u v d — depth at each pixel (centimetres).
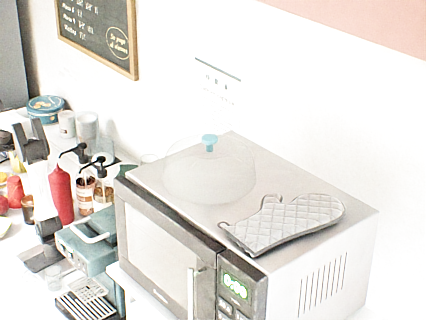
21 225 254.4
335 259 147.0
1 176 280.2
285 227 141.7
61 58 287.8
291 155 198.1
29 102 292.6
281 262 136.5
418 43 149.7
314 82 182.0
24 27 305.3
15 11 289.1
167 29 224.4
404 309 183.6
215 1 201.9
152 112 247.4
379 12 154.8
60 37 277.9
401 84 161.0
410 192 169.3
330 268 147.4
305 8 171.2
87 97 281.3
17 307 236.8
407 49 152.3
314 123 186.9
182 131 236.7
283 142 199.0
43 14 287.4
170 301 160.5
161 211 151.2
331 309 154.8
